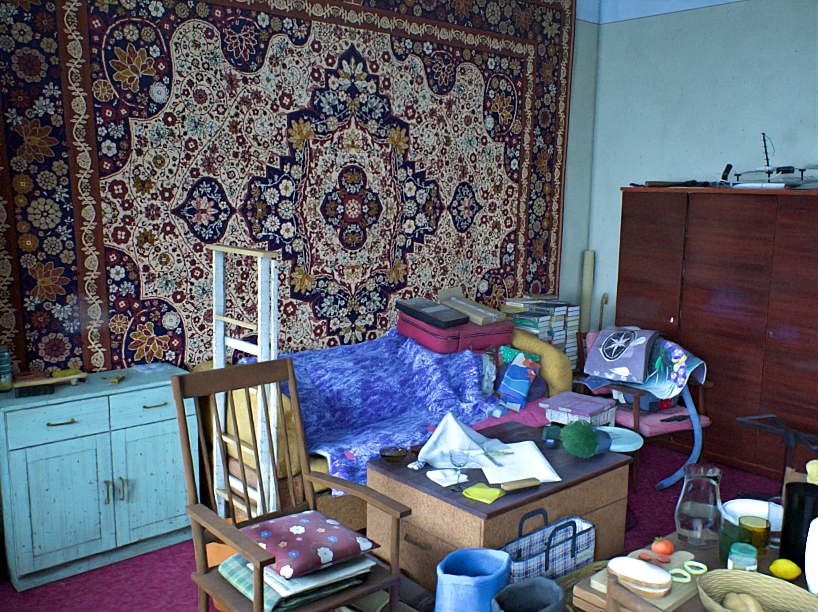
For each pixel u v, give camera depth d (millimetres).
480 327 4597
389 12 4517
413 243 4870
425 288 4985
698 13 5261
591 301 6140
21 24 3262
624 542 3747
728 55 5136
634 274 5131
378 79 4520
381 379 4197
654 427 4330
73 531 3287
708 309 4774
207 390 2664
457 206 5074
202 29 3786
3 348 3379
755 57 5006
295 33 4131
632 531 3867
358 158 4498
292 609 2361
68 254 3499
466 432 3592
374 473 3383
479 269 5303
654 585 1754
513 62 5259
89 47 3444
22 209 3356
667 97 5489
